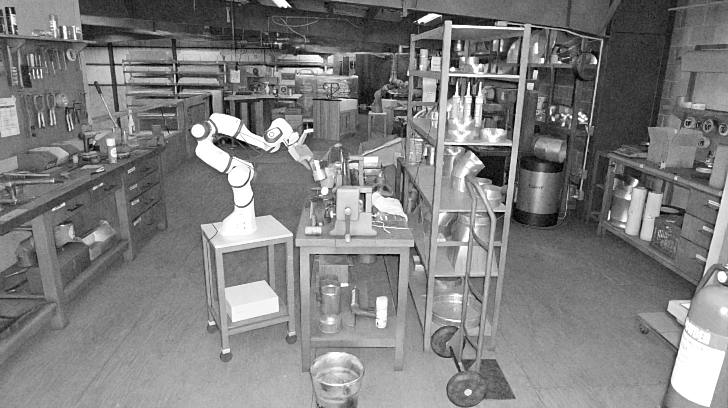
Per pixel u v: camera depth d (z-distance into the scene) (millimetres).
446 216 3320
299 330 3114
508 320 3291
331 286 2998
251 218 2742
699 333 1144
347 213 2399
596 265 4243
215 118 2646
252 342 2965
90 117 4729
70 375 2590
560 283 3874
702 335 1137
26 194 2903
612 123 5233
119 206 3951
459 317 3085
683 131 4252
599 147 5304
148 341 2939
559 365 2795
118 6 11265
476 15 4839
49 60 3961
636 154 4440
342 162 3237
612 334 3132
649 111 5215
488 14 4842
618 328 3207
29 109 3644
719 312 1103
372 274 3485
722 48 4190
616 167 4636
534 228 5174
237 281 3784
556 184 5171
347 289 3245
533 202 5229
